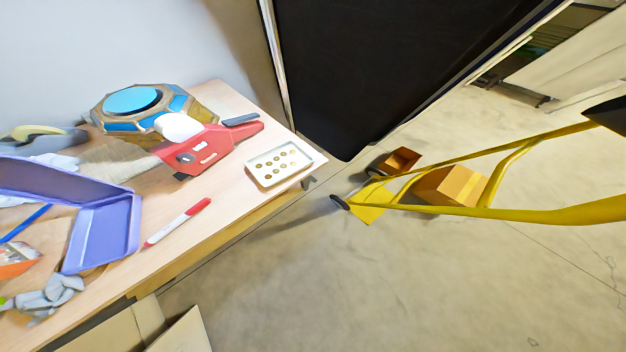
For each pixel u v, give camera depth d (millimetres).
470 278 886
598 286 860
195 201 292
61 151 356
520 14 219
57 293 213
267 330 787
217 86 478
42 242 259
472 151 1334
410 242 983
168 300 852
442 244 975
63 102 348
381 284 877
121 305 650
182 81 453
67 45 290
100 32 299
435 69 224
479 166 1258
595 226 1018
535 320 794
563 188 1154
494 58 1244
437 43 197
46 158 321
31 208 289
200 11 355
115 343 637
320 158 337
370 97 332
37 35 264
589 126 276
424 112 1589
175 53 391
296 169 321
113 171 324
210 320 809
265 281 890
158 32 344
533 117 1534
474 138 1407
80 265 237
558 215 168
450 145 1370
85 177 223
